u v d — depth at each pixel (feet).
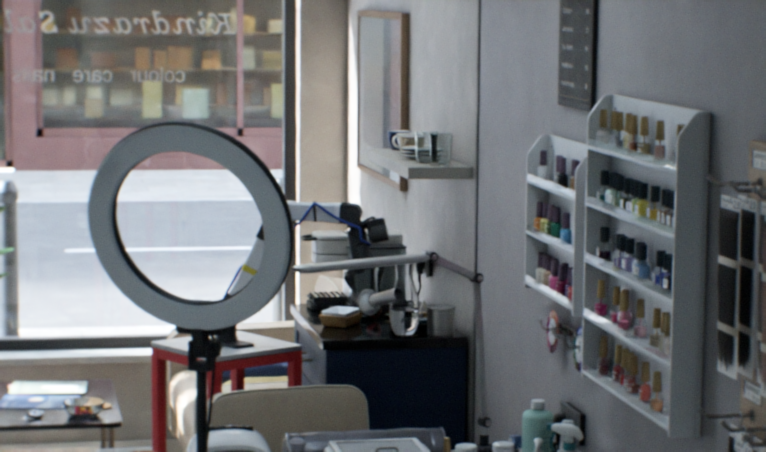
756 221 11.787
